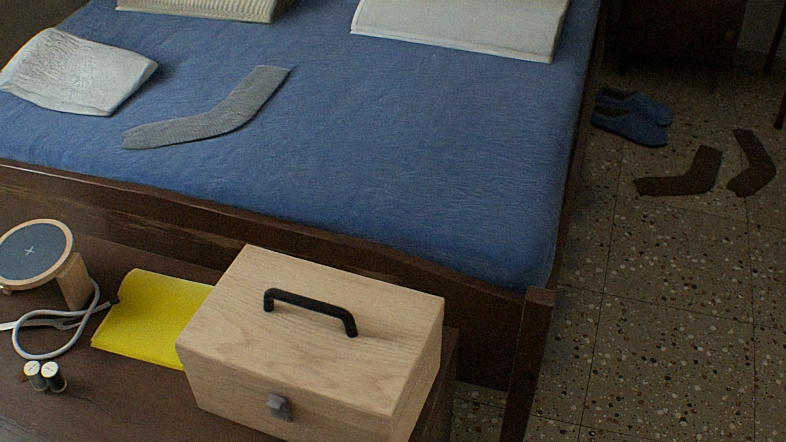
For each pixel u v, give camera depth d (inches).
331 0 71.50
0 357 41.20
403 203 47.77
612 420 58.90
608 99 92.97
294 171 50.27
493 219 46.66
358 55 62.80
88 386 40.08
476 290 45.04
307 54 62.96
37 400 39.01
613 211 79.09
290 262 39.95
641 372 62.64
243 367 34.54
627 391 61.13
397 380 34.14
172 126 53.97
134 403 39.40
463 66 61.51
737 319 67.12
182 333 35.98
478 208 47.54
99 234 53.50
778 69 104.11
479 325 47.06
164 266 47.78
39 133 54.00
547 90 58.58
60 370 40.82
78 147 52.46
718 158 86.48
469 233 45.70
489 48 63.08
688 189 81.68
